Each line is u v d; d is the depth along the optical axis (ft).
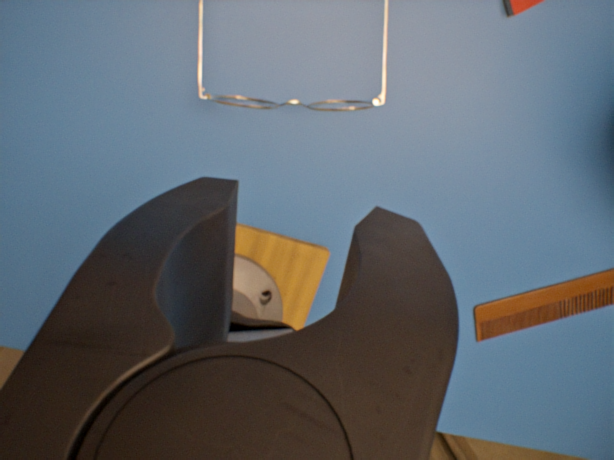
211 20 1.054
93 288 0.286
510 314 1.404
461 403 1.499
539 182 1.294
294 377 0.252
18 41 1.012
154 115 1.100
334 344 0.275
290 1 1.065
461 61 1.161
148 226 0.353
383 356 0.273
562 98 1.228
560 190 1.311
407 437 0.232
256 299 1.159
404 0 1.098
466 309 1.390
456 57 1.156
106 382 0.235
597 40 1.193
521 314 1.410
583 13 1.166
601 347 1.510
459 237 1.312
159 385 0.237
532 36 1.166
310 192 1.211
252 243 1.184
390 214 0.462
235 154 1.155
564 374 1.523
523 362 1.483
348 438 0.227
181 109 1.104
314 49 1.104
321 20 1.087
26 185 1.108
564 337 1.475
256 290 1.162
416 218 1.276
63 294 0.279
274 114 1.138
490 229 1.318
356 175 1.215
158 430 0.218
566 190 1.314
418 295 0.327
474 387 1.486
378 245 0.385
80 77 1.052
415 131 1.200
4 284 1.173
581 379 1.541
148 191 1.153
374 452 0.223
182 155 1.137
